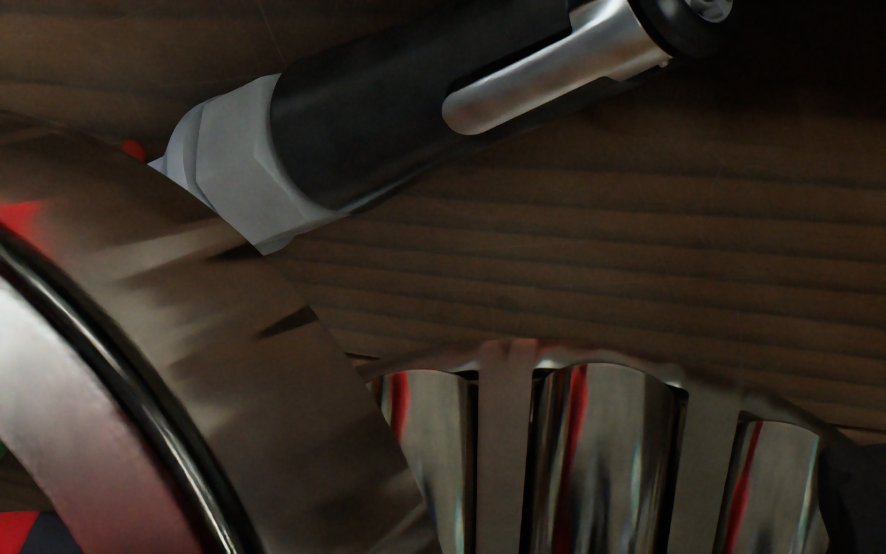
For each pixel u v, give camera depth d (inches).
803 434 6.52
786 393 18.18
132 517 5.43
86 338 5.47
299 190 18.13
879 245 16.63
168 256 5.92
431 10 16.99
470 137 16.72
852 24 15.51
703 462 6.45
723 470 6.44
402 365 6.98
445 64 16.45
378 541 5.71
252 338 5.82
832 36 15.68
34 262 5.60
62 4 20.59
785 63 16.08
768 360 18.08
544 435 6.53
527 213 18.70
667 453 6.47
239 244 6.17
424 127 16.82
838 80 15.88
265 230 18.50
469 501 6.43
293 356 5.88
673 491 6.45
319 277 20.85
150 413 5.38
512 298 19.46
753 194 17.09
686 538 6.22
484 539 6.27
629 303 18.64
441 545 6.26
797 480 6.38
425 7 17.95
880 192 16.32
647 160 17.54
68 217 5.88
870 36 15.47
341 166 17.49
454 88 16.55
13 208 5.82
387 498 5.82
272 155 18.07
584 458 6.36
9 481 26.68
